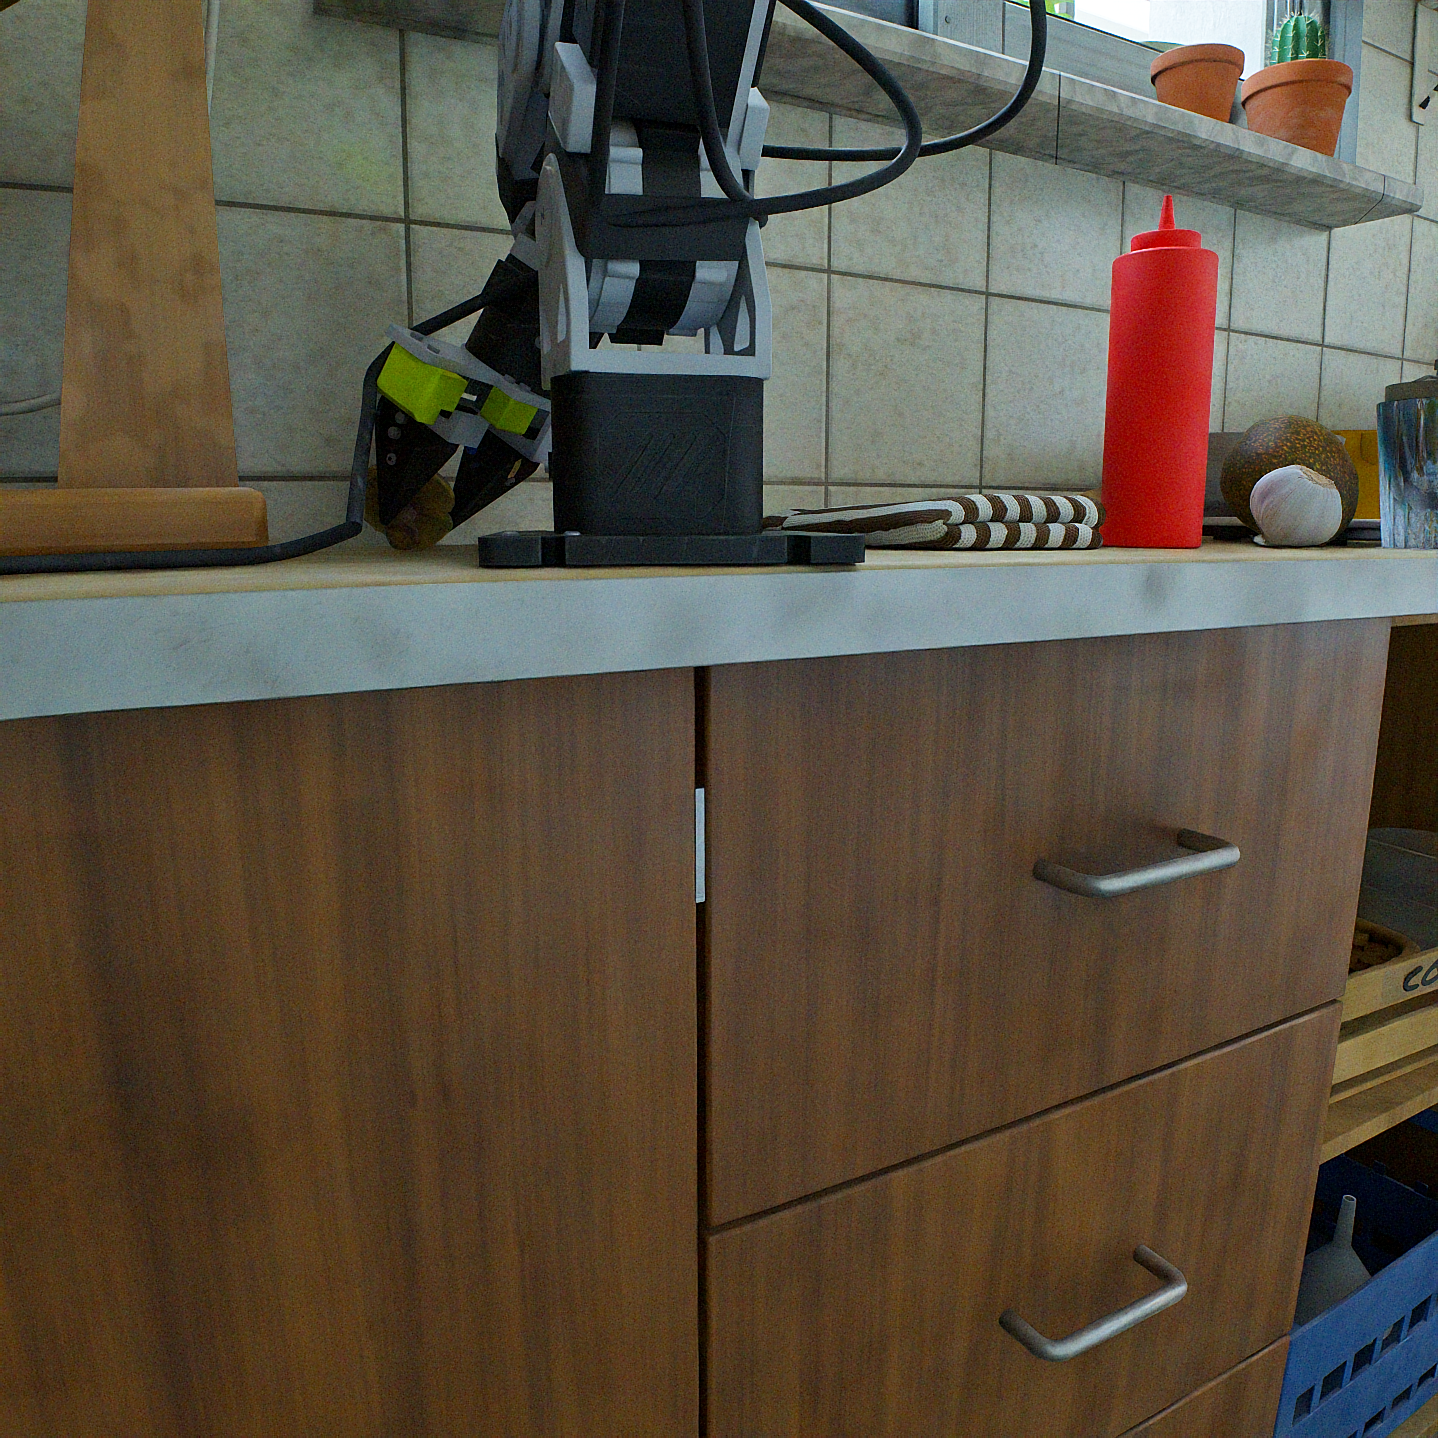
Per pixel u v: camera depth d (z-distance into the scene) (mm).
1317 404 1051
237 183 574
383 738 338
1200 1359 638
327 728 329
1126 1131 557
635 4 349
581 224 374
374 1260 366
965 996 481
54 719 292
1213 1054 584
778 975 428
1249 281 973
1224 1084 594
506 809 361
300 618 284
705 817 401
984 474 859
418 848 349
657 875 394
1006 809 473
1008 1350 543
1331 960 626
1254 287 978
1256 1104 614
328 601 286
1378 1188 1090
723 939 412
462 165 630
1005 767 468
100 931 307
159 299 394
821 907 433
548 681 361
